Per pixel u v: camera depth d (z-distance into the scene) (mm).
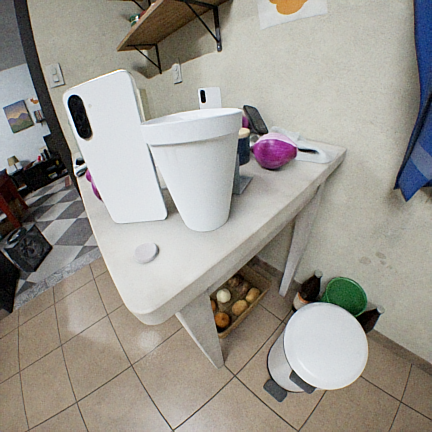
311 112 436
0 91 1804
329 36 283
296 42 346
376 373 470
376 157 362
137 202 197
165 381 588
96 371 602
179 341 732
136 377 597
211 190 151
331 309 434
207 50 551
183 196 156
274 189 247
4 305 759
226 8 397
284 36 355
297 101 448
